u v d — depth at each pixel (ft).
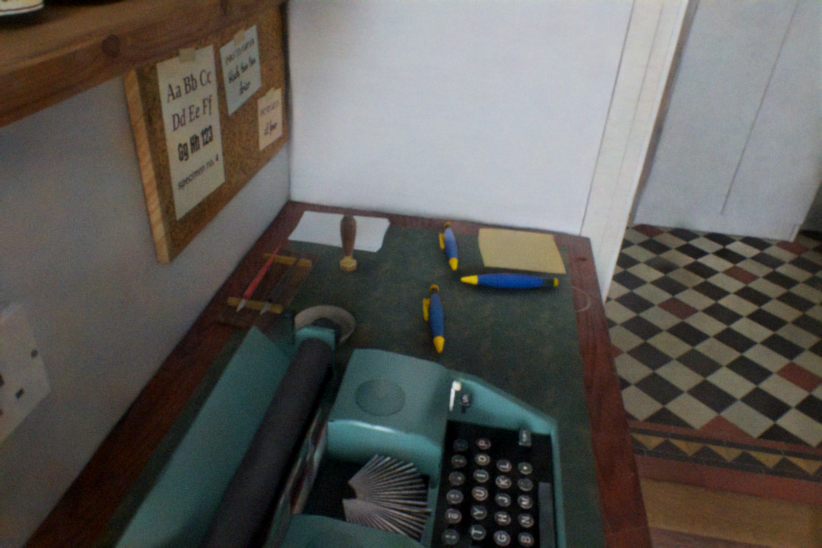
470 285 2.990
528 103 3.229
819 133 8.106
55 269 1.718
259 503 1.453
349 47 3.216
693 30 7.695
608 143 3.223
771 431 5.669
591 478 2.031
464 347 2.578
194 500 1.499
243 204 3.021
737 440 5.546
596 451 2.136
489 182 3.492
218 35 2.394
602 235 3.507
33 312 1.653
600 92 3.145
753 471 5.249
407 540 1.493
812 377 6.373
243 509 1.420
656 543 4.598
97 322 1.947
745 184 8.603
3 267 1.526
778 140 8.230
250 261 3.061
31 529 1.761
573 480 2.020
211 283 2.767
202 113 2.340
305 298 2.813
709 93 8.052
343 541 1.453
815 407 5.983
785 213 8.733
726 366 6.441
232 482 1.504
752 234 9.054
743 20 7.556
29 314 1.639
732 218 8.972
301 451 1.773
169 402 2.212
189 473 1.525
